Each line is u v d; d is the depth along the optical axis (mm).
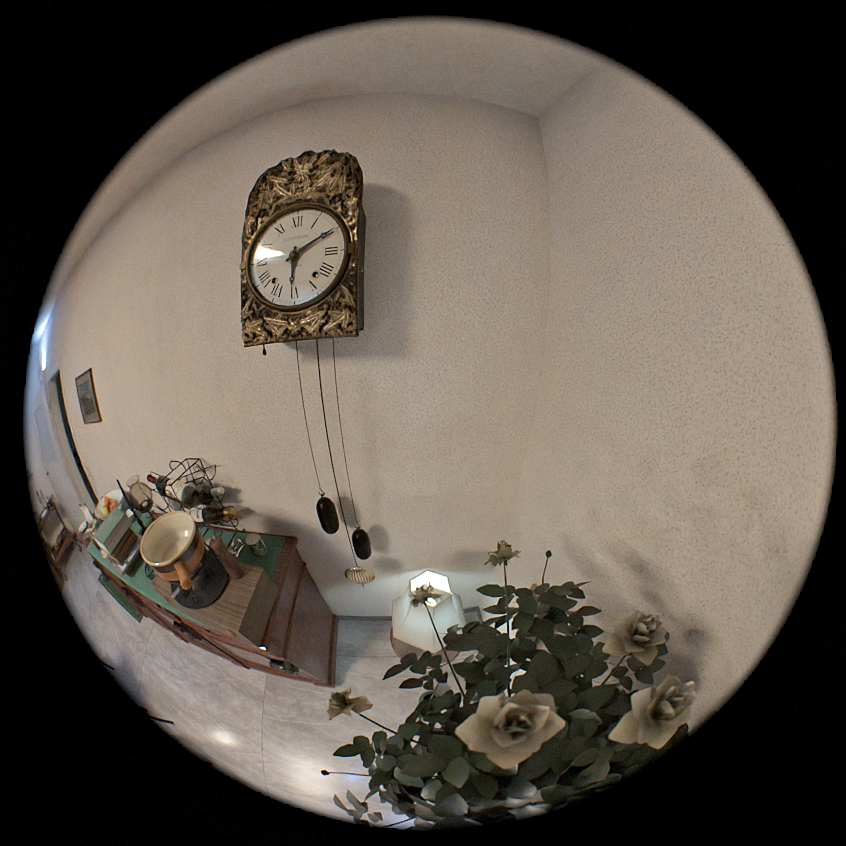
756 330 111
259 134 285
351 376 711
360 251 499
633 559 372
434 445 841
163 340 527
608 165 264
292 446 772
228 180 354
